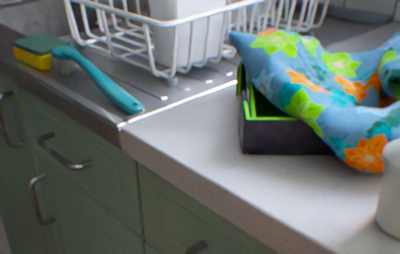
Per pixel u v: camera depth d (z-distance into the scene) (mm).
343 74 576
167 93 676
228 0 776
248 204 439
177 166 512
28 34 1238
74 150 785
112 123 596
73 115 684
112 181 710
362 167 446
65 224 976
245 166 488
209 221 539
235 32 554
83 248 941
